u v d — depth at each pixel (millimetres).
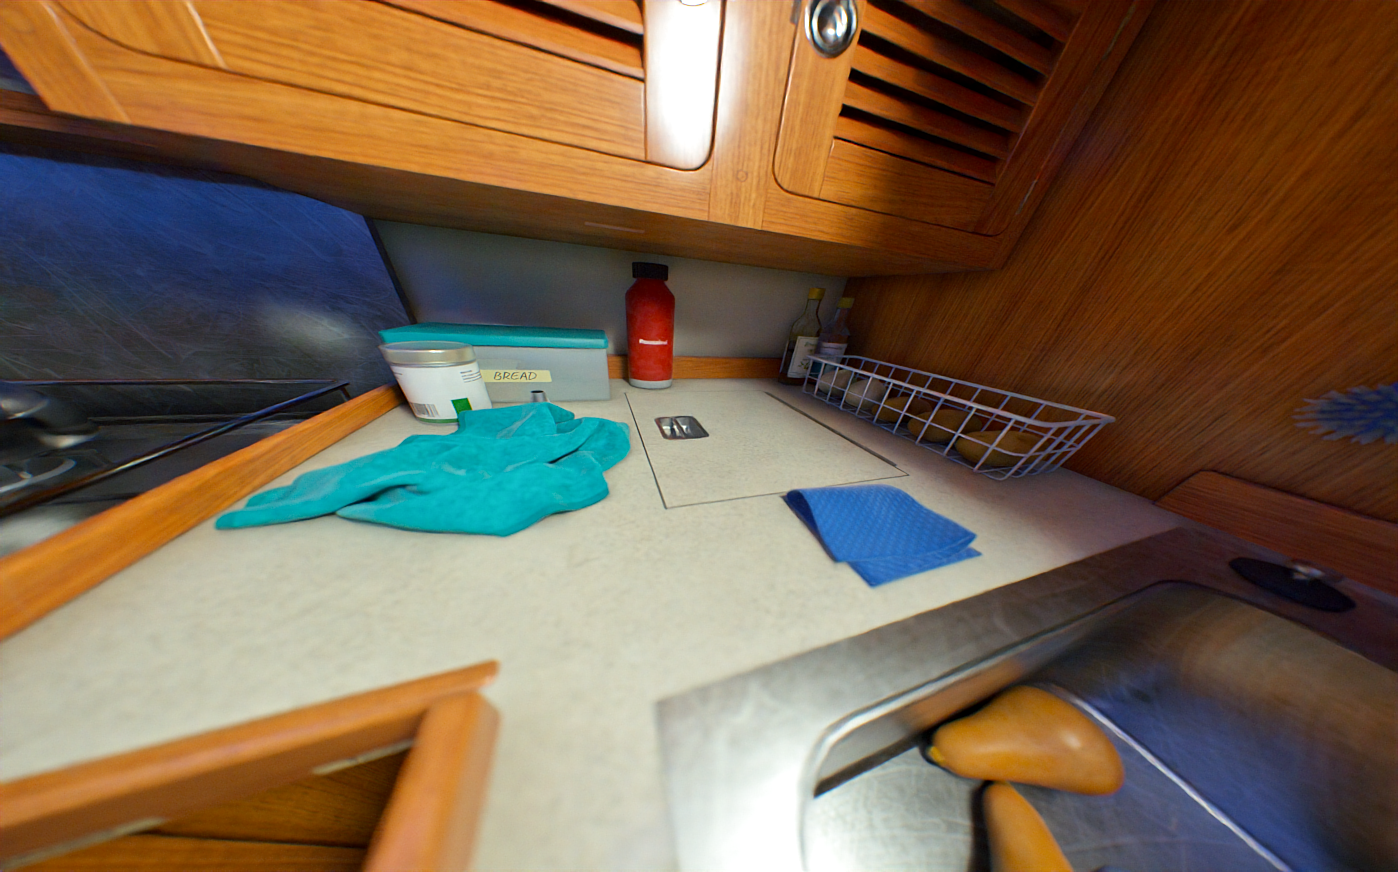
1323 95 241
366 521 222
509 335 417
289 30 182
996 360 455
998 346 451
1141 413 338
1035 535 264
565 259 527
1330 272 245
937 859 197
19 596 141
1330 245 244
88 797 101
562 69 220
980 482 345
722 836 102
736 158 278
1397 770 174
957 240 391
